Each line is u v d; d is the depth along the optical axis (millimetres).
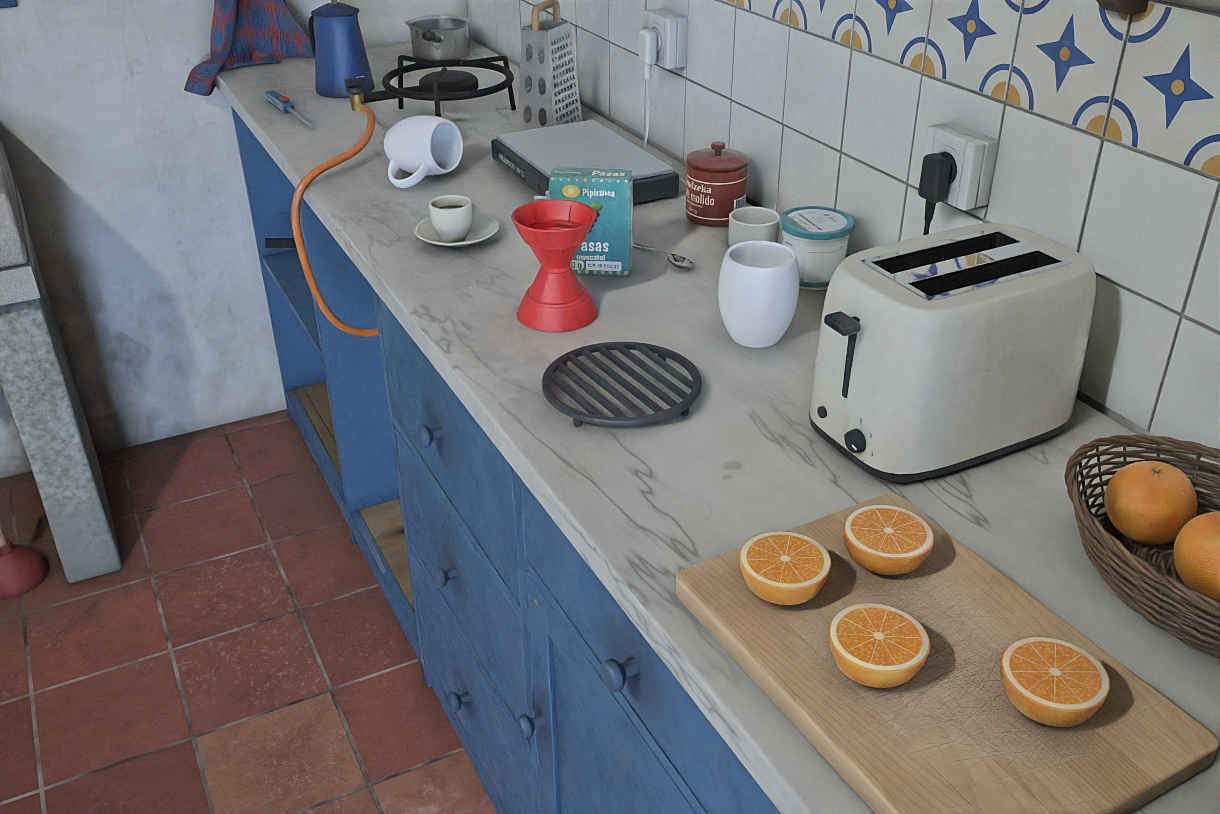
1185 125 1072
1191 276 1107
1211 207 1069
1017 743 815
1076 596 983
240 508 2607
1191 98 1060
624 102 2083
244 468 2745
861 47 1457
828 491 1117
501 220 1719
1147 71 1094
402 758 1980
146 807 1893
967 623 923
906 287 1072
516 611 1438
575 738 1365
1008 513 1085
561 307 1402
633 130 2094
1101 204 1181
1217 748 814
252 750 1997
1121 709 842
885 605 888
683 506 1097
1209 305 1097
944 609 937
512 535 1365
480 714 1772
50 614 2301
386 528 2393
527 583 1359
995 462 1159
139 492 2662
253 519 2571
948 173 1308
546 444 1191
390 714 2067
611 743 1246
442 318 1441
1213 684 894
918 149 1409
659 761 1106
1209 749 810
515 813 1725
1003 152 1285
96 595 2351
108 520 2384
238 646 2220
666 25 1812
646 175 1752
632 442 1194
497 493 1378
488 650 1620
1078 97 1173
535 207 1415
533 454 1175
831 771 822
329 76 2250
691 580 970
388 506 2460
